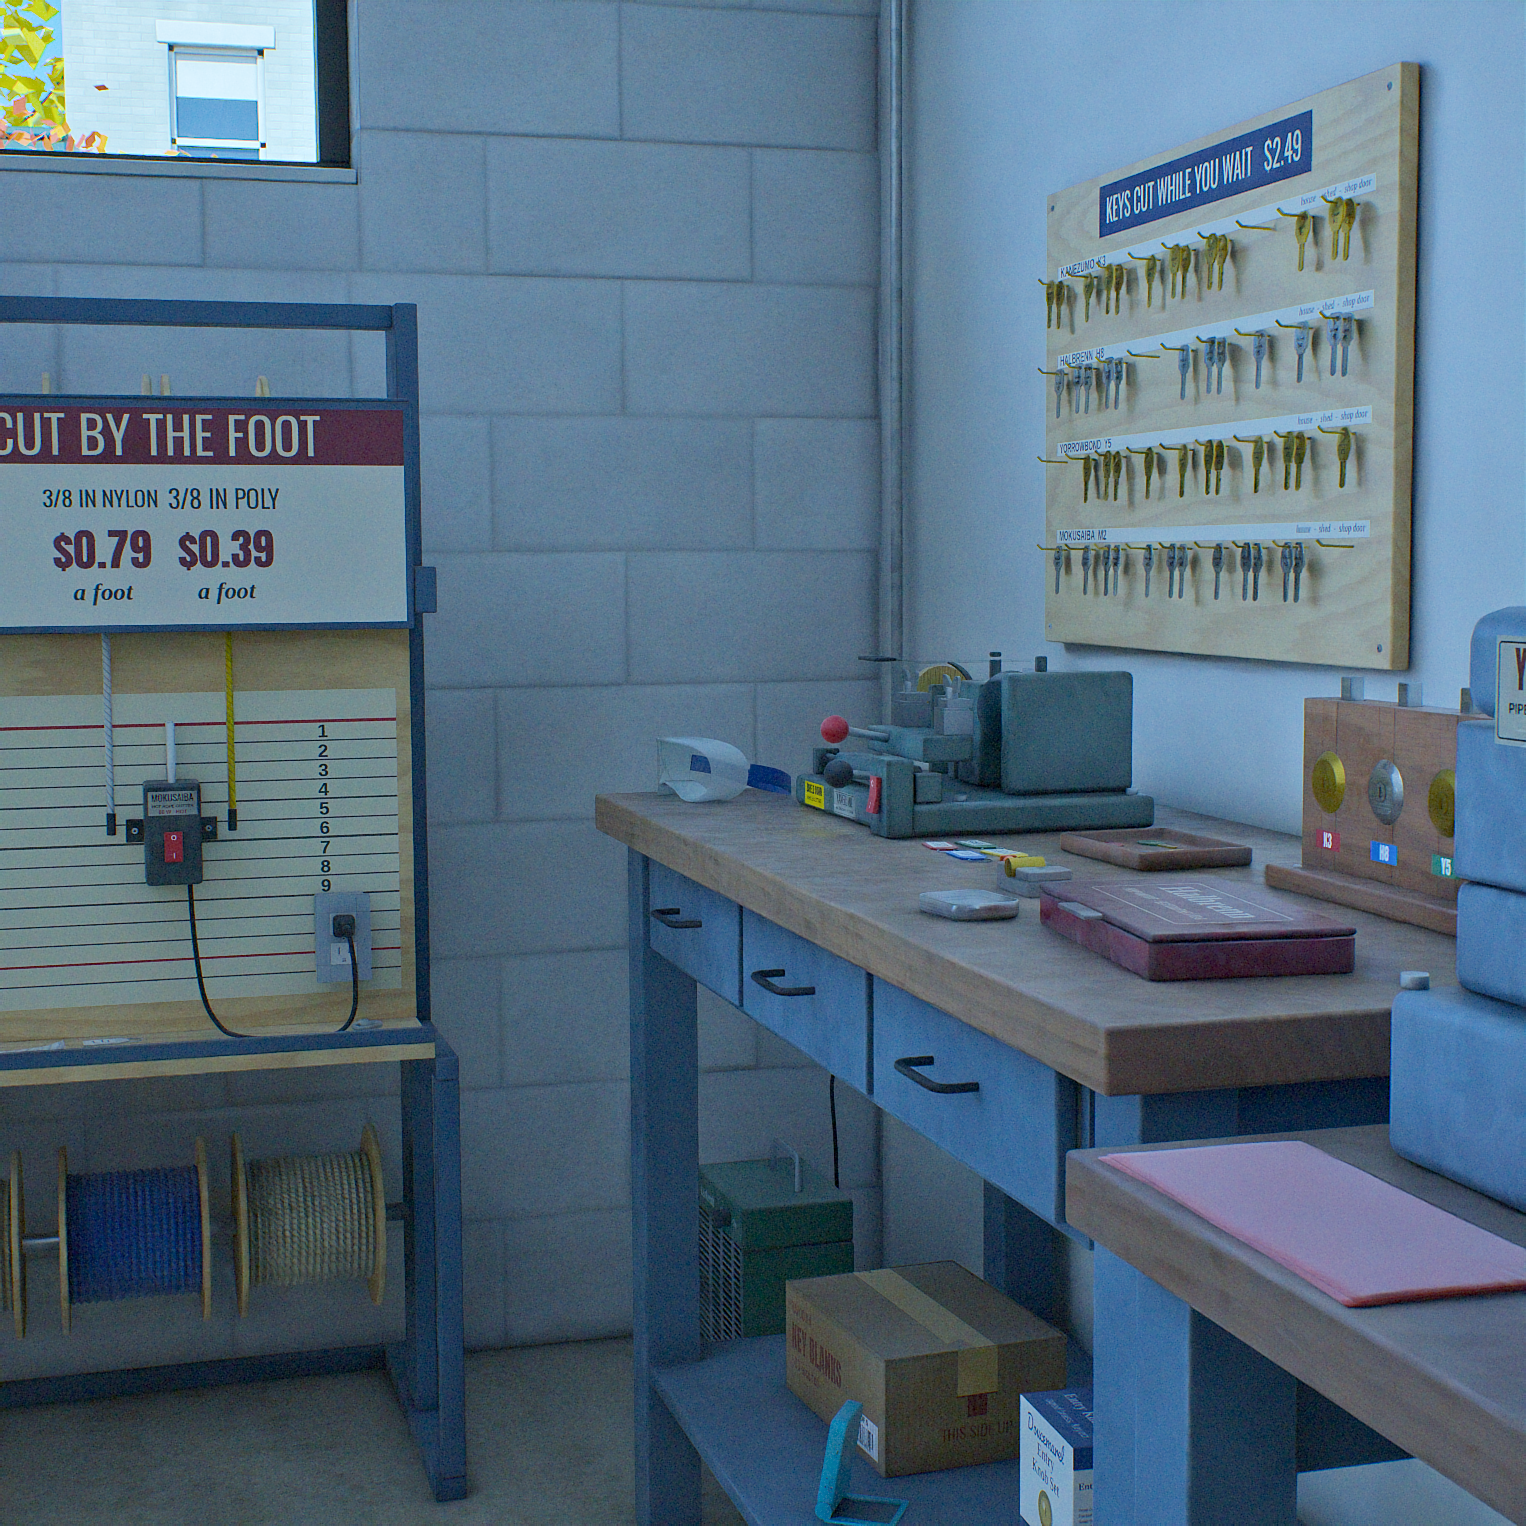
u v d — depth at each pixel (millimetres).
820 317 3569
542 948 3529
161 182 3282
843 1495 2429
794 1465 2538
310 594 2961
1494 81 2032
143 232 3281
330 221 3352
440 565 3437
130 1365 3407
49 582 2871
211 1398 3364
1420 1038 1311
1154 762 2721
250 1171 3163
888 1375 2490
